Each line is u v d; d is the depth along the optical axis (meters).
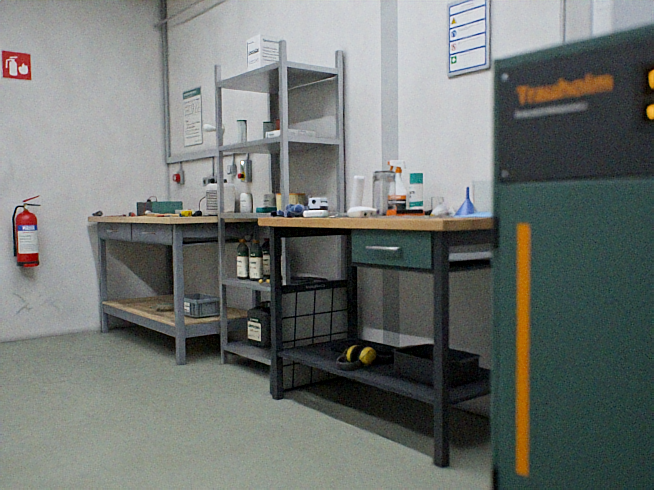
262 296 4.330
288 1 3.930
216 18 4.642
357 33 3.445
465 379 2.554
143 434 2.717
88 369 3.842
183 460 2.430
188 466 2.373
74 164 4.936
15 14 4.641
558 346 1.454
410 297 3.226
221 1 4.574
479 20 2.794
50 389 3.422
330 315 3.441
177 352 3.921
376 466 2.350
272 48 3.735
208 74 4.777
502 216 1.557
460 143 2.926
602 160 1.352
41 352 4.322
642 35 1.274
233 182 4.563
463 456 2.433
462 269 2.410
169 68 5.300
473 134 2.865
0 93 4.602
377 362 2.926
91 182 5.020
